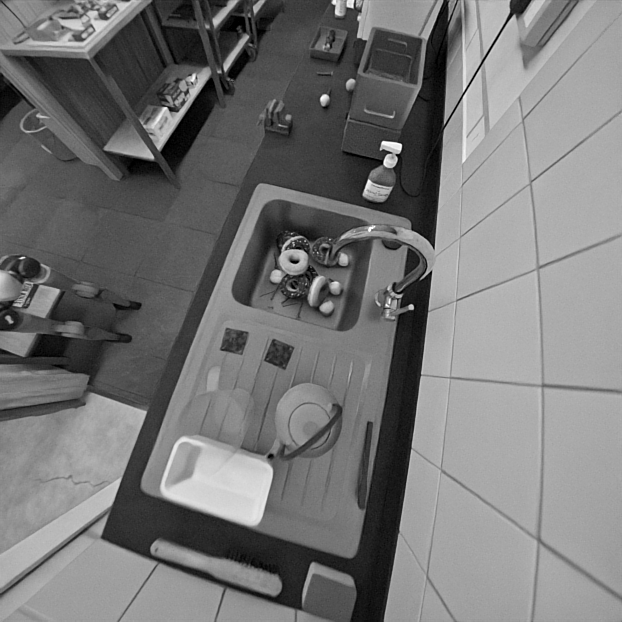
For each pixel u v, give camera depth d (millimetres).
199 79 1692
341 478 454
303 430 384
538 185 280
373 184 577
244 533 420
